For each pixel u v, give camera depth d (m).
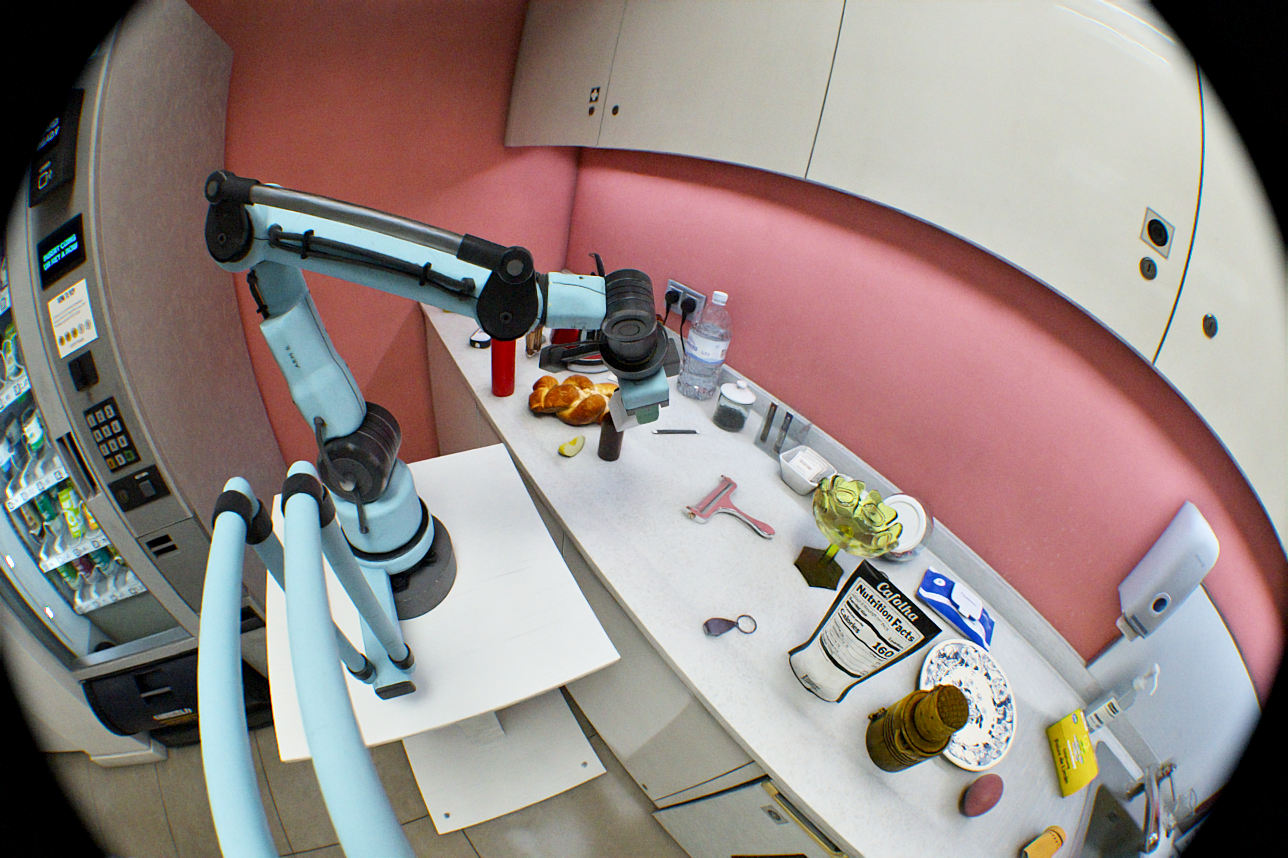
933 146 0.312
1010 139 0.233
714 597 0.589
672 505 0.731
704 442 0.902
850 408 0.843
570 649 0.459
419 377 1.503
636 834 0.848
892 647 0.377
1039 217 0.247
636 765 0.854
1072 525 0.470
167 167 0.254
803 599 0.606
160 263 0.320
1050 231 0.243
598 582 0.665
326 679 0.084
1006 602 0.589
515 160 1.214
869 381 0.789
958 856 0.242
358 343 1.253
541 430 0.834
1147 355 0.182
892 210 0.626
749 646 0.528
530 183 1.307
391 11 0.587
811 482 0.792
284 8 0.343
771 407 0.866
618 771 1.009
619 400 0.553
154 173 0.217
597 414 0.846
